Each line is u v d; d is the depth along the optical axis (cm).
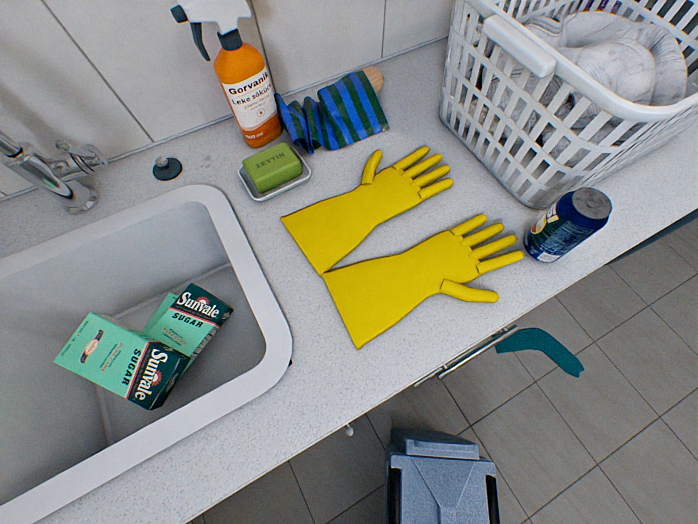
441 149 58.4
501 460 116.1
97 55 45.0
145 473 38.3
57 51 42.8
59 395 53.1
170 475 38.2
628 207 53.1
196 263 66.2
